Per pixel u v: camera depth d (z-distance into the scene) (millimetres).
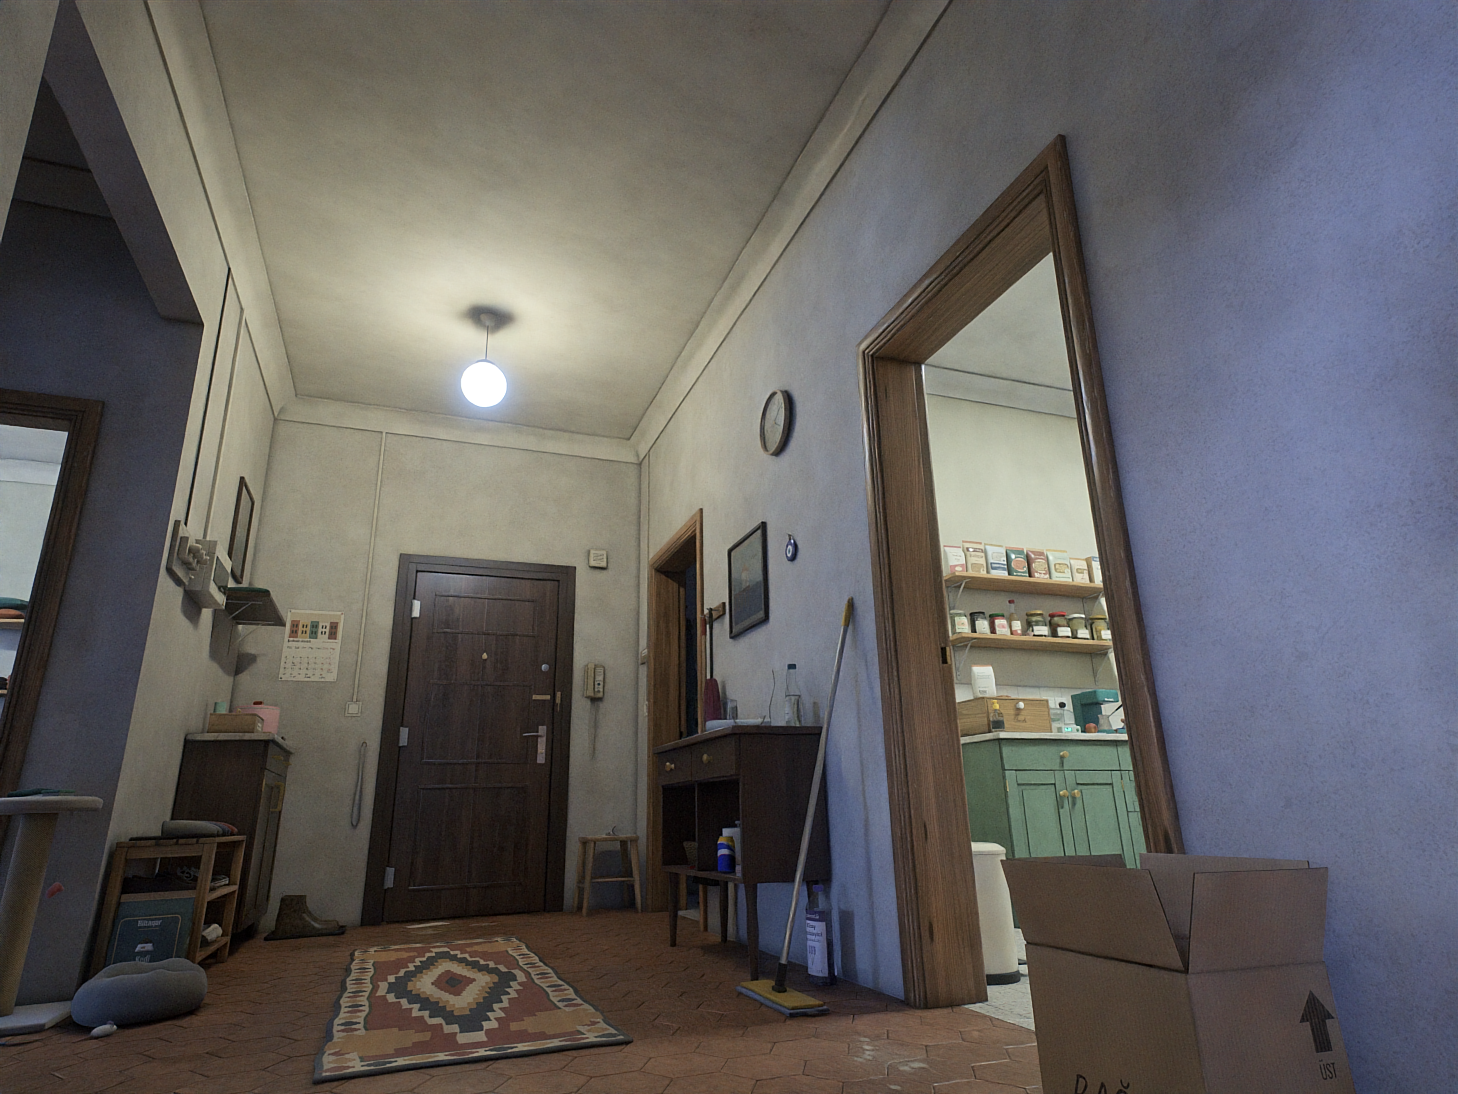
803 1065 1905
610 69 3129
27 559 6224
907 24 2924
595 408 5673
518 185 3680
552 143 3458
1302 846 1476
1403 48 1445
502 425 5849
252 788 4018
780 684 3558
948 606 4903
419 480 5647
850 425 3163
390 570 5420
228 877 3892
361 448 5576
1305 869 1345
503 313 4593
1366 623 1408
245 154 3499
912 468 2952
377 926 4769
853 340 3200
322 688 5095
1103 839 4267
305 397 5432
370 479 5539
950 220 2654
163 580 3404
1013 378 5419
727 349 4588
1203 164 1788
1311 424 1521
